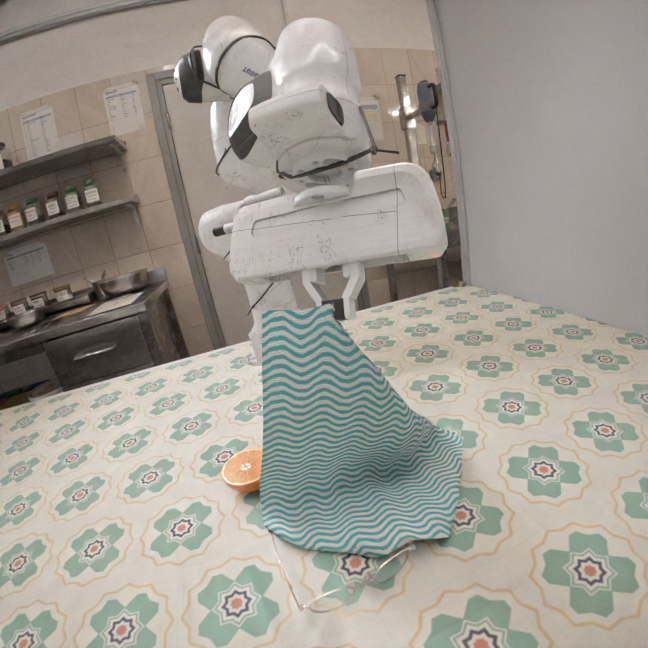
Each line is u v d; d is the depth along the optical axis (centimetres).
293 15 173.0
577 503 31.6
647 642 16.9
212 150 185.4
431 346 76.6
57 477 51.1
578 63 54.3
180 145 178.8
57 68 142.1
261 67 44.2
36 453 59.2
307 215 29.6
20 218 147.8
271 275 30.9
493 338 74.2
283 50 28.8
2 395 166.0
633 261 58.8
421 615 25.3
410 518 33.3
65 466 54.1
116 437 61.8
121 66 154.1
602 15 44.7
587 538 27.5
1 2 115.5
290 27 28.7
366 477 40.9
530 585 25.2
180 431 60.9
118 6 61.7
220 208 70.4
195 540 37.0
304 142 26.8
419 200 25.8
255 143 34.4
